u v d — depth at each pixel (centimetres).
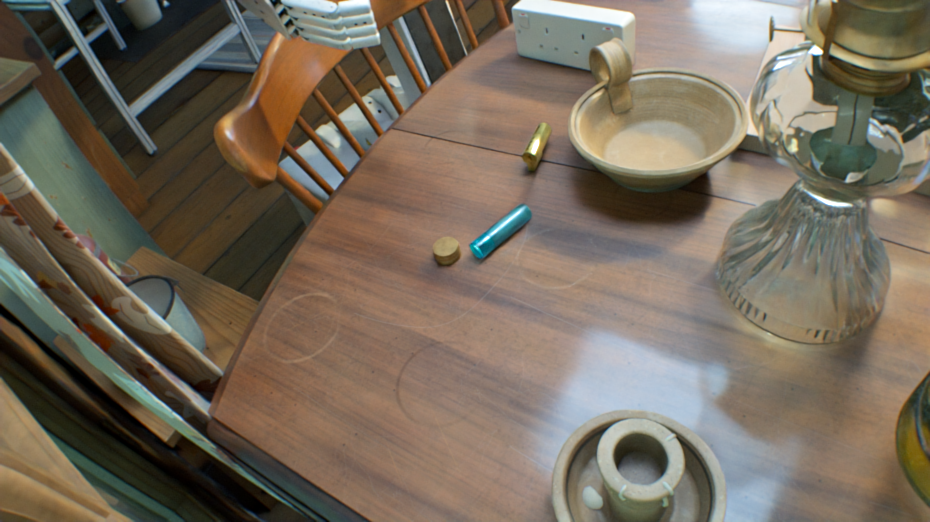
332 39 59.1
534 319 47.9
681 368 42.3
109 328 39.5
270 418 47.3
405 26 97.4
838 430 36.5
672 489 29.2
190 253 181.6
